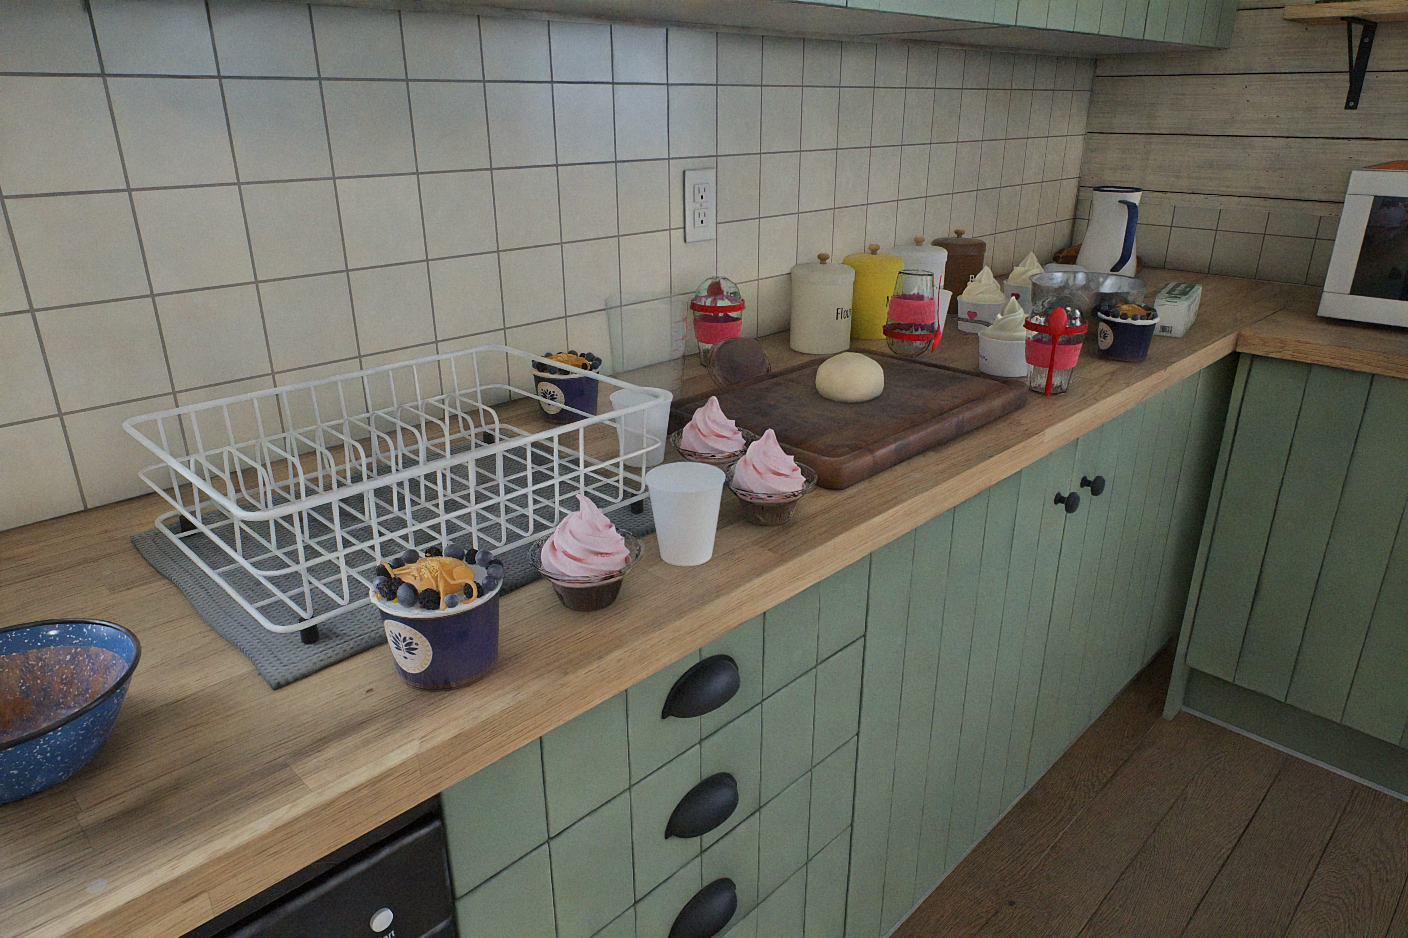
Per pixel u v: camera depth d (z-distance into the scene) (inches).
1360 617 70.16
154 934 20.57
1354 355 64.69
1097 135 96.21
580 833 32.51
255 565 34.07
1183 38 77.53
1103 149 96.15
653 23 53.94
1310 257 85.57
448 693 27.03
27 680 25.93
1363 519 68.31
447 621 26.10
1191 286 71.48
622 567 30.98
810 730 42.19
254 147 40.11
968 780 57.89
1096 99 95.35
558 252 52.90
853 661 43.41
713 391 50.80
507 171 49.22
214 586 32.60
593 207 53.84
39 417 37.02
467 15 45.44
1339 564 70.21
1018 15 58.27
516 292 51.57
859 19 53.31
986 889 65.41
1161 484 70.90
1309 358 66.66
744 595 33.19
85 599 32.16
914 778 51.88
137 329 38.70
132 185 37.26
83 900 20.04
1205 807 72.99
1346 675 71.91
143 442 32.24
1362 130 80.69
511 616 31.07
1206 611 78.24
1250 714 80.47
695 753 36.23
